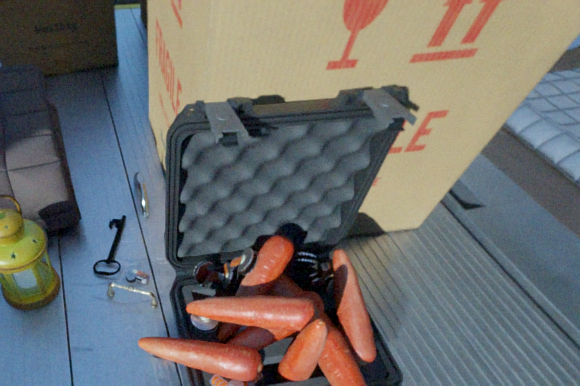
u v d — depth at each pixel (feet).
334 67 1.446
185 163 1.364
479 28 1.428
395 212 2.202
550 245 2.315
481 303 2.073
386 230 2.331
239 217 1.669
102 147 2.769
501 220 2.428
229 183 1.491
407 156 1.863
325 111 1.293
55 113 2.740
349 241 2.305
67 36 3.121
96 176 2.591
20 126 2.231
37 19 2.967
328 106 1.301
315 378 1.546
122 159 2.755
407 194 2.094
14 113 2.312
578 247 2.309
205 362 1.423
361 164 1.513
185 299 1.746
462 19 1.391
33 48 3.105
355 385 1.398
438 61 1.501
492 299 2.094
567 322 2.027
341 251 1.653
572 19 1.469
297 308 1.360
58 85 3.226
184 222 1.595
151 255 2.215
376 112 1.224
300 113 1.283
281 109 1.286
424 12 1.347
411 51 1.449
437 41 1.437
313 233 1.788
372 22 1.341
